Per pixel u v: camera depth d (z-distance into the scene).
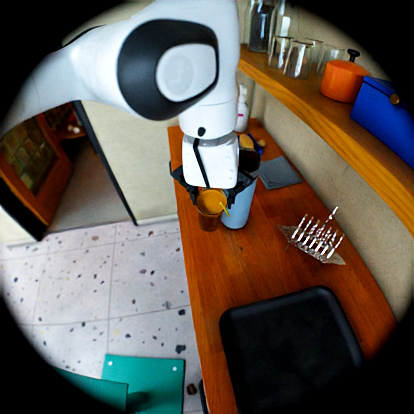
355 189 0.512
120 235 1.644
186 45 0.148
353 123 0.271
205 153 0.313
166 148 1.205
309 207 0.644
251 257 0.532
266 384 0.335
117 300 1.297
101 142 1.083
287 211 0.635
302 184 0.716
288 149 0.818
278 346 0.379
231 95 0.239
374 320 0.408
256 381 0.339
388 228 0.425
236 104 0.258
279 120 0.842
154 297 1.313
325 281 0.482
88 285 1.361
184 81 0.167
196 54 0.159
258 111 1.029
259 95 0.978
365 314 0.420
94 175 2.173
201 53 0.162
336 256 0.502
